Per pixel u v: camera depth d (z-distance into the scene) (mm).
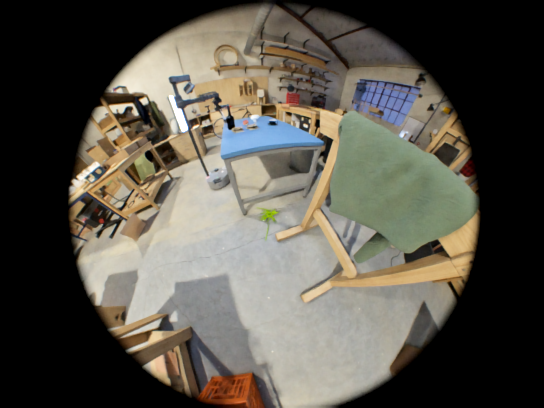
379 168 230
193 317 521
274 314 618
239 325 545
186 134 1542
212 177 1332
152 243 863
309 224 968
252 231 1060
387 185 224
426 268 124
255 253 931
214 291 695
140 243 828
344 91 2937
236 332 505
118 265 570
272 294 720
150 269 679
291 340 480
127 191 1528
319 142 746
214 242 970
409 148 136
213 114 2487
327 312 601
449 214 74
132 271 598
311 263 874
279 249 958
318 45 1422
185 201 1284
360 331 443
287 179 1538
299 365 342
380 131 190
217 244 960
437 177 92
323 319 568
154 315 402
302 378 269
